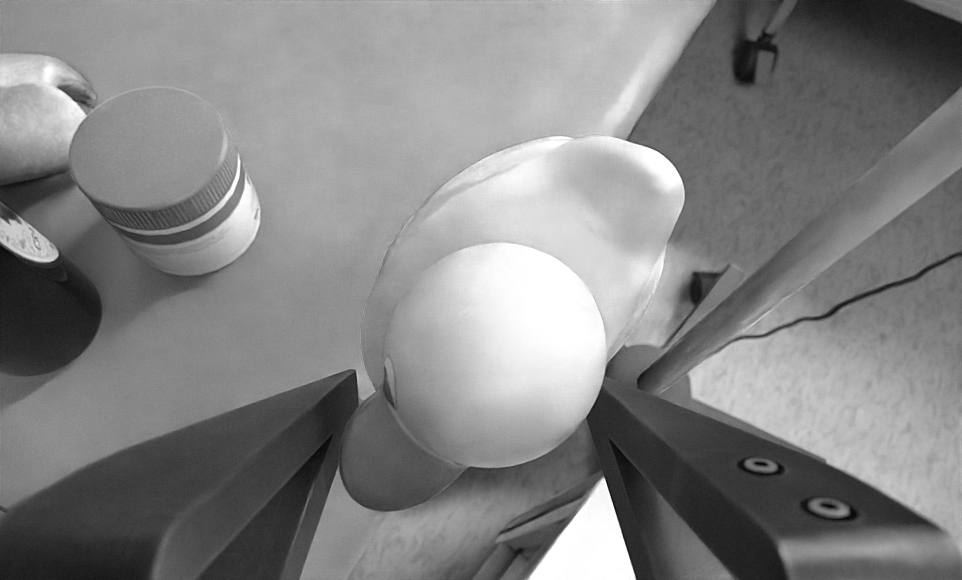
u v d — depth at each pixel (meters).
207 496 0.078
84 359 0.296
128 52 0.369
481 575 0.710
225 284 0.315
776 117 1.178
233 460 0.089
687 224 1.074
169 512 0.073
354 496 0.124
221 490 0.081
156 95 0.279
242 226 0.305
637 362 0.810
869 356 0.996
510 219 0.147
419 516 0.861
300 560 0.114
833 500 0.077
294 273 0.320
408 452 0.124
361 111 0.362
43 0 0.381
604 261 0.148
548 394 0.108
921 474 0.925
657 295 1.017
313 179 0.342
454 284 0.113
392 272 0.159
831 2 1.308
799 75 1.223
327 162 0.347
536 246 0.145
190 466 0.086
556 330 0.109
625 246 0.147
